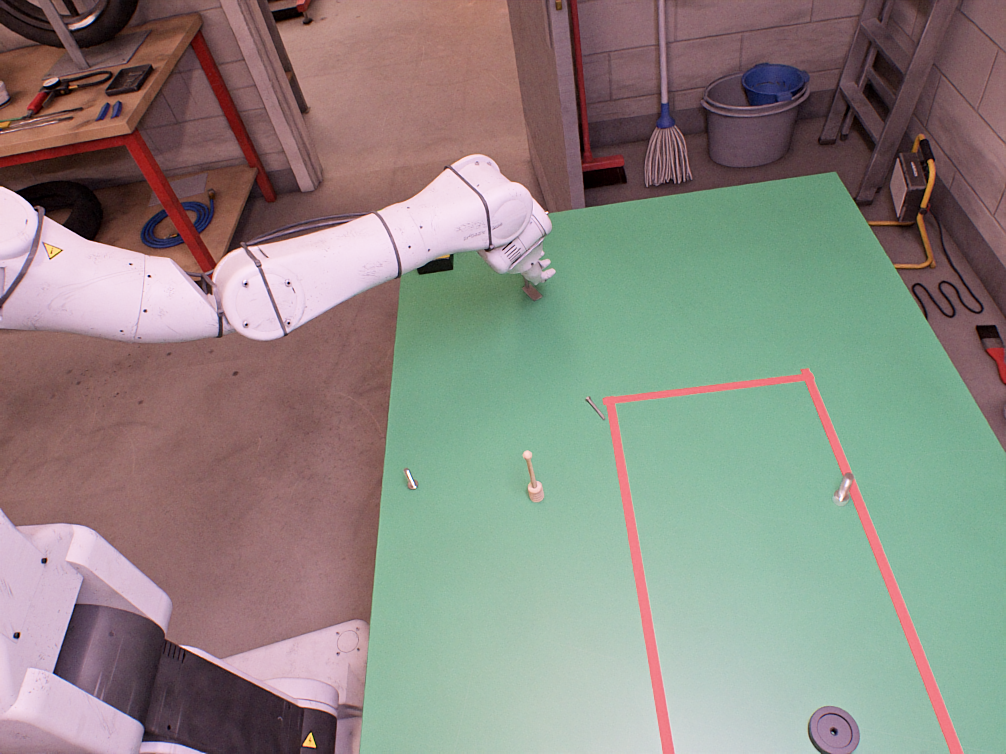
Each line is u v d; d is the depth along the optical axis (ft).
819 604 2.774
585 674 2.744
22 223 2.041
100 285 2.196
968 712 2.441
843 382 3.444
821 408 3.366
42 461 7.536
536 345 3.925
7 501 7.242
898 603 2.725
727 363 3.634
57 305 2.142
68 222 8.815
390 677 2.853
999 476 2.996
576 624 2.878
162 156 9.757
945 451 3.115
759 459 3.241
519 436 3.540
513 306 4.157
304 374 7.770
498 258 3.010
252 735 3.155
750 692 2.605
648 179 8.928
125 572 2.588
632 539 3.083
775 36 8.618
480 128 10.583
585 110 8.542
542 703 2.698
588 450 3.421
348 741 4.256
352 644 4.390
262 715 3.260
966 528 2.873
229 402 7.671
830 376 3.479
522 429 3.565
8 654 2.014
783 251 4.107
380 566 3.189
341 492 6.669
